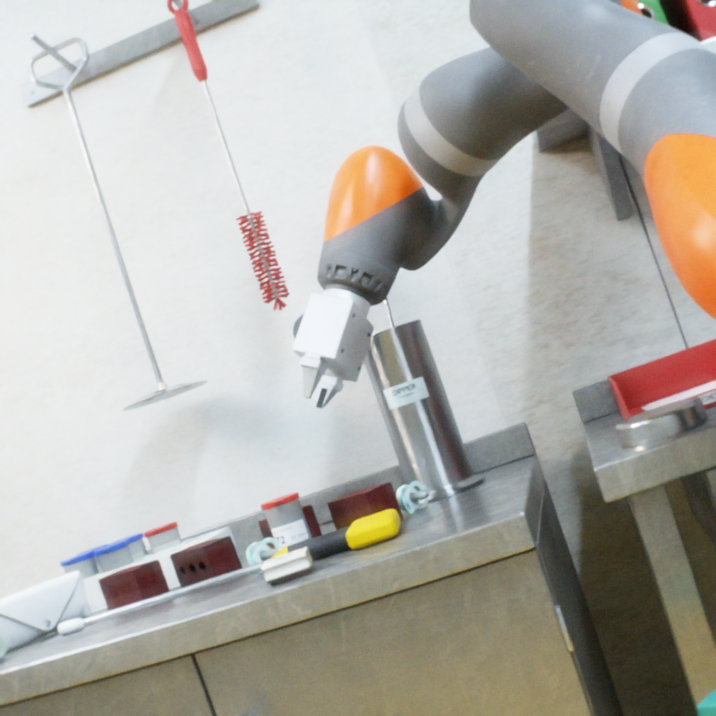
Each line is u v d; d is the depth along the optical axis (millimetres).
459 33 1727
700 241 883
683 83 985
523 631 1148
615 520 1708
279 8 1775
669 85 992
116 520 1848
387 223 1434
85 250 1844
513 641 1151
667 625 1582
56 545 1869
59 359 1857
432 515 1360
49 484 1868
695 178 902
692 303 1679
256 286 1795
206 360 1813
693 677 1129
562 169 1706
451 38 1729
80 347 1850
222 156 1798
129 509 1843
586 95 1080
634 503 1135
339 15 1759
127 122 1825
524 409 1727
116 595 1429
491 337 1733
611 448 1219
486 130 1281
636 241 1690
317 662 1187
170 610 1299
